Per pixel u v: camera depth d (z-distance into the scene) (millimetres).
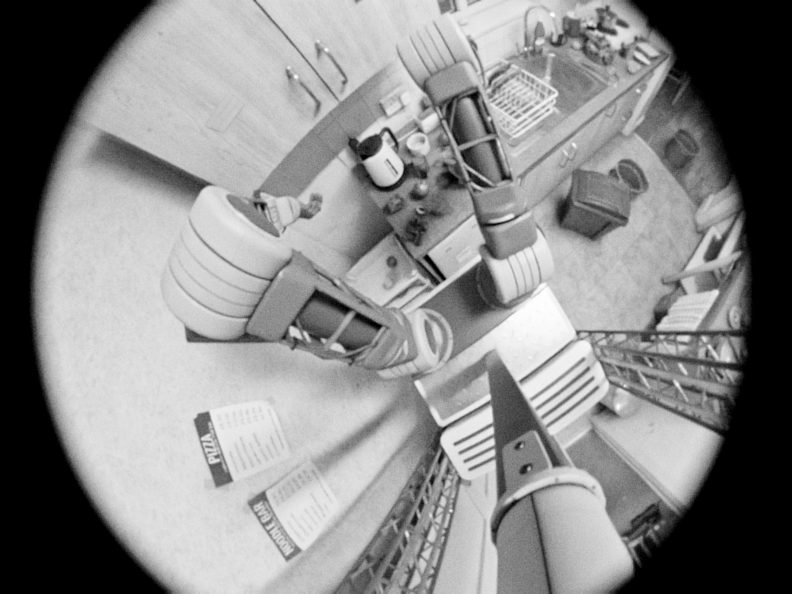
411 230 926
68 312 152
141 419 215
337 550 338
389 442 796
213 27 205
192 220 122
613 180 905
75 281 178
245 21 233
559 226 1457
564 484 53
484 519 629
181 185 578
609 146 1283
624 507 821
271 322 187
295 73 396
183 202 561
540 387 447
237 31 241
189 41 196
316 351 245
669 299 893
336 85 479
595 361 399
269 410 474
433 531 398
